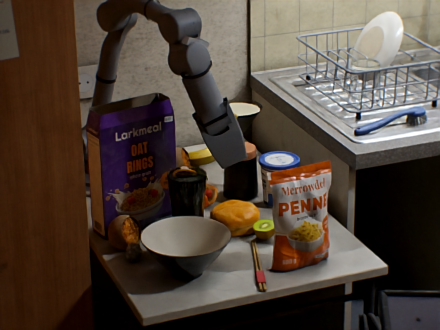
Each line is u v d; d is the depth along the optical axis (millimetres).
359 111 2795
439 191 2926
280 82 3054
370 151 2621
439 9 3274
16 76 2236
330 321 2880
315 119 2809
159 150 2610
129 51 2978
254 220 2619
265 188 2743
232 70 3108
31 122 2281
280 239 2439
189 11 2473
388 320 1659
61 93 2283
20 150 2293
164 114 2587
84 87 2956
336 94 2907
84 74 2944
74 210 2383
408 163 3053
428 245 3020
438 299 1721
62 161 2335
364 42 2999
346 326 2812
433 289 3031
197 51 2462
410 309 1695
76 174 2356
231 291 2390
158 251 2464
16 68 2230
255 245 2568
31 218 2353
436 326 1651
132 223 2563
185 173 2522
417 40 2974
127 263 2507
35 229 2365
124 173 2576
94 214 2624
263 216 2713
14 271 2381
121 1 2575
